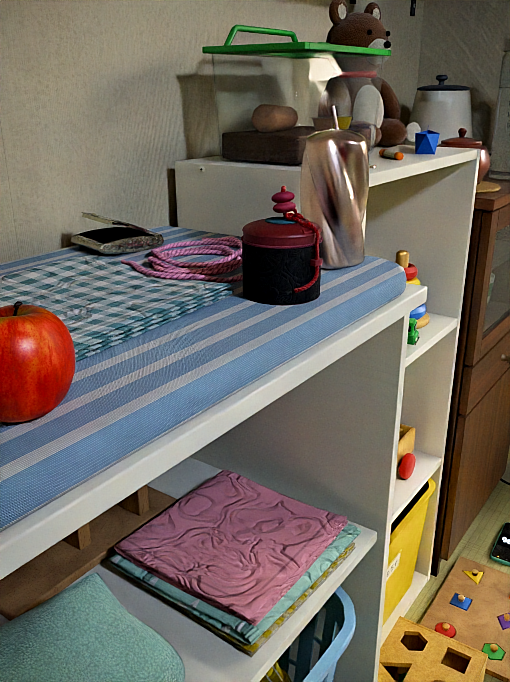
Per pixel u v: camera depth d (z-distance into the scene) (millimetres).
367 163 636
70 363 365
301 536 780
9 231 736
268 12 1029
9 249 741
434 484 1265
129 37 816
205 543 772
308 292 562
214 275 648
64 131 767
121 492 368
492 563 1429
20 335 339
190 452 413
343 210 637
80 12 751
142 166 880
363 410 787
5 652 535
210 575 720
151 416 383
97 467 353
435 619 1263
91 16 764
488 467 1497
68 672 523
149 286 584
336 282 623
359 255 667
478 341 1193
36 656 528
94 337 458
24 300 545
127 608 711
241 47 803
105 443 356
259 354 467
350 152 621
